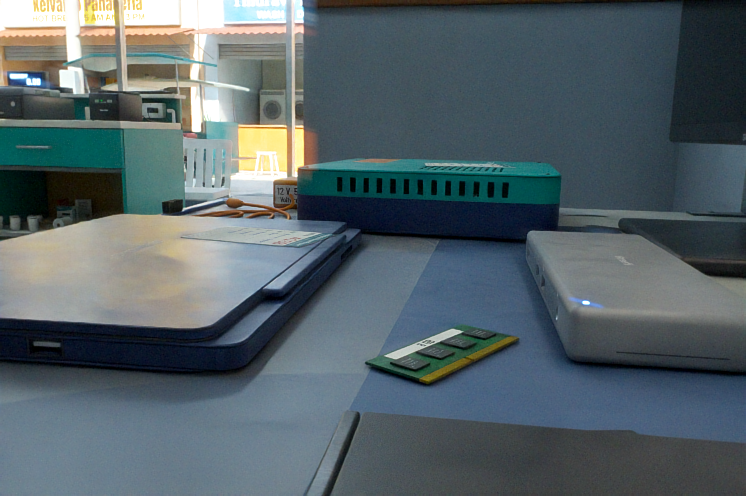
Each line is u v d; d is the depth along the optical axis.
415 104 1.330
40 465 0.175
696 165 1.136
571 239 0.422
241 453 0.184
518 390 0.233
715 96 0.594
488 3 1.259
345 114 1.361
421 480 0.137
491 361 0.262
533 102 1.286
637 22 1.226
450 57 1.301
